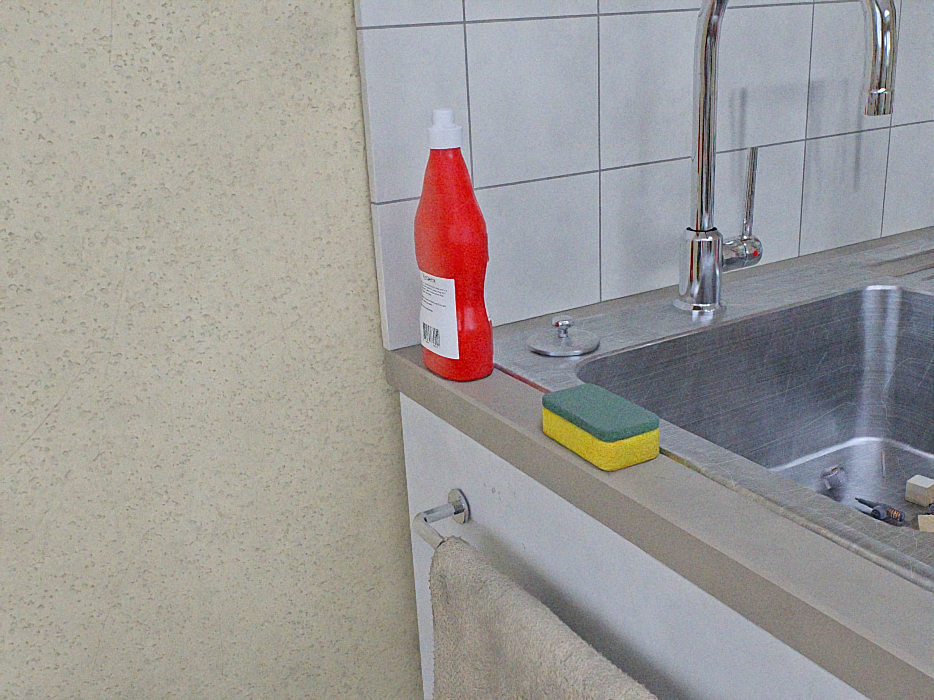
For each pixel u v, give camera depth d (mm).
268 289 851
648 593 629
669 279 1067
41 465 790
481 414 772
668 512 592
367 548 974
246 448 879
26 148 725
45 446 788
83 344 782
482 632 711
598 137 969
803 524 568
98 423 805
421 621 990
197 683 914
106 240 771
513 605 676
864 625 475
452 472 851
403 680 1042
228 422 864
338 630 982
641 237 1031
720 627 572
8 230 733
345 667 998
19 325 754
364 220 881
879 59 736
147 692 890
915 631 469
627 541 638
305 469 915
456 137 778
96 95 741
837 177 1164
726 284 1053
